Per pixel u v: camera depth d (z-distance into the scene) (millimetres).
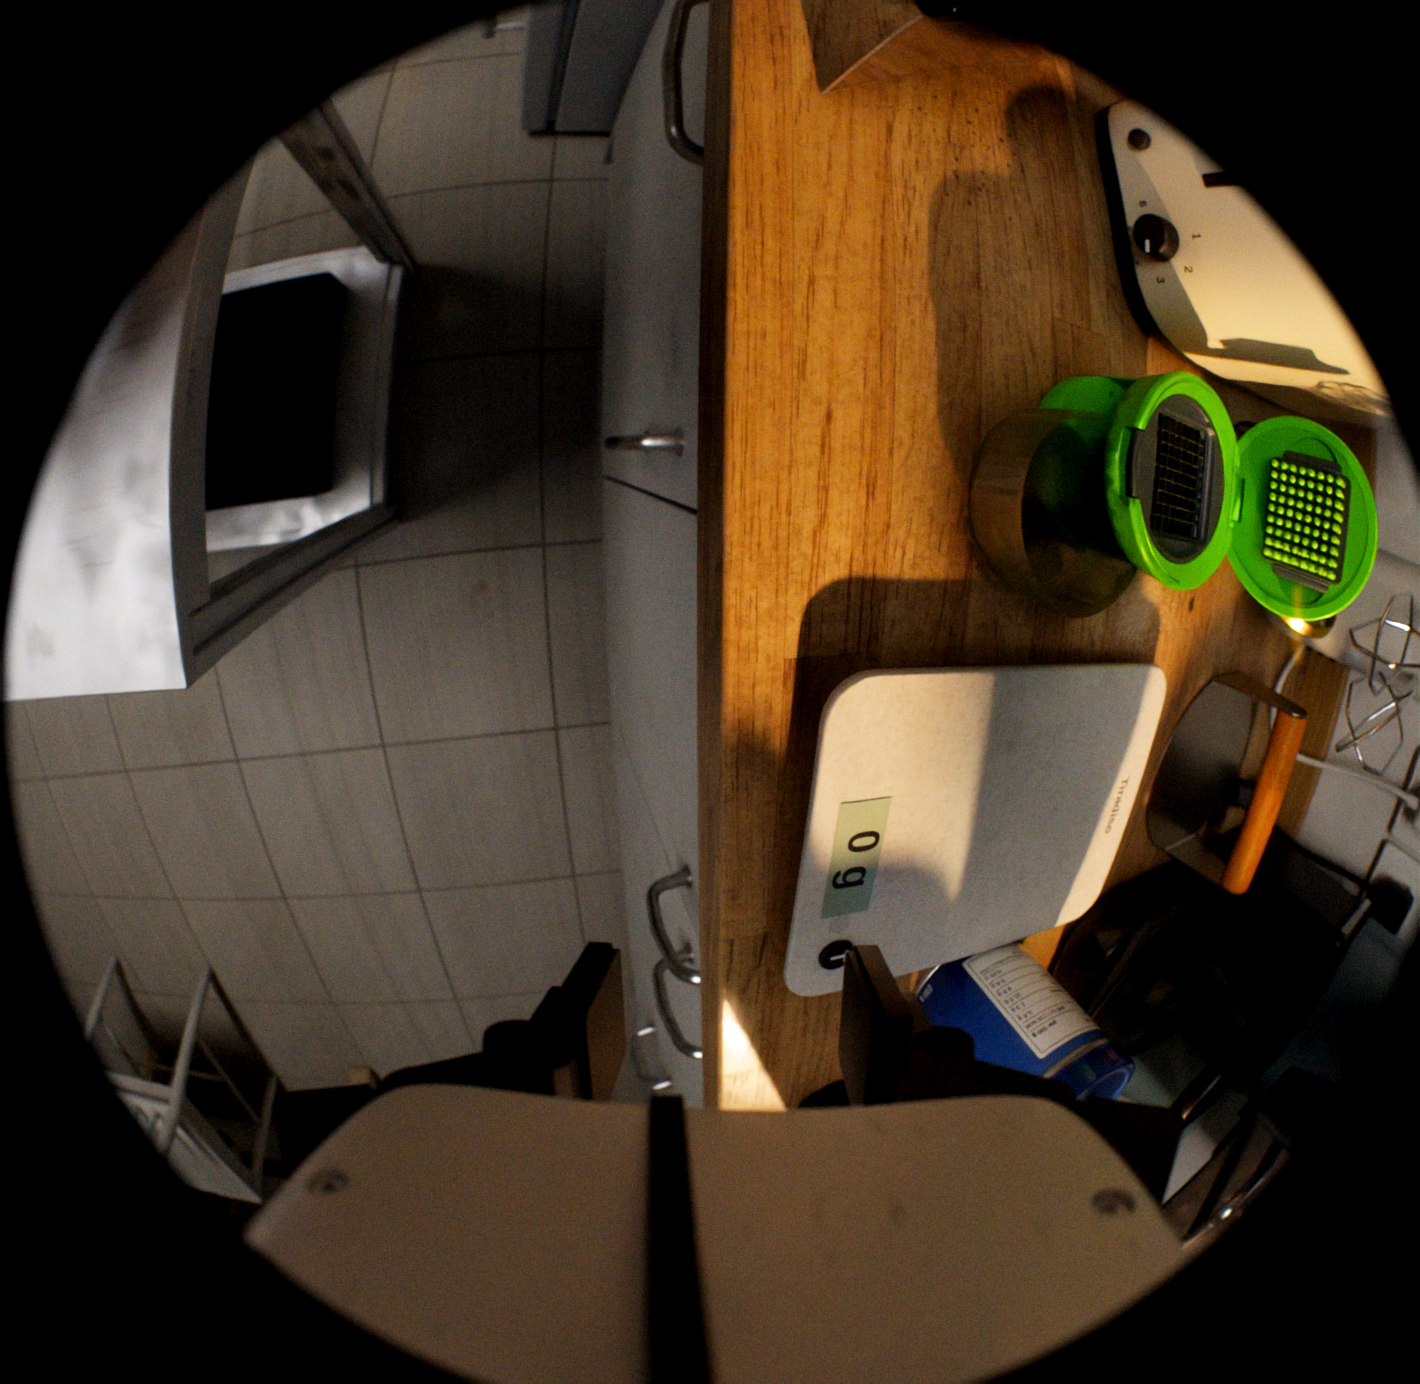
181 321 206
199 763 979
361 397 752
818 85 165
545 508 1040
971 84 173
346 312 691
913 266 207
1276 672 387
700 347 232
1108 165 192
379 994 1286
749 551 233
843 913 288
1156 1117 71
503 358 922
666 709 579
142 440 223
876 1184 53
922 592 260
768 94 163
